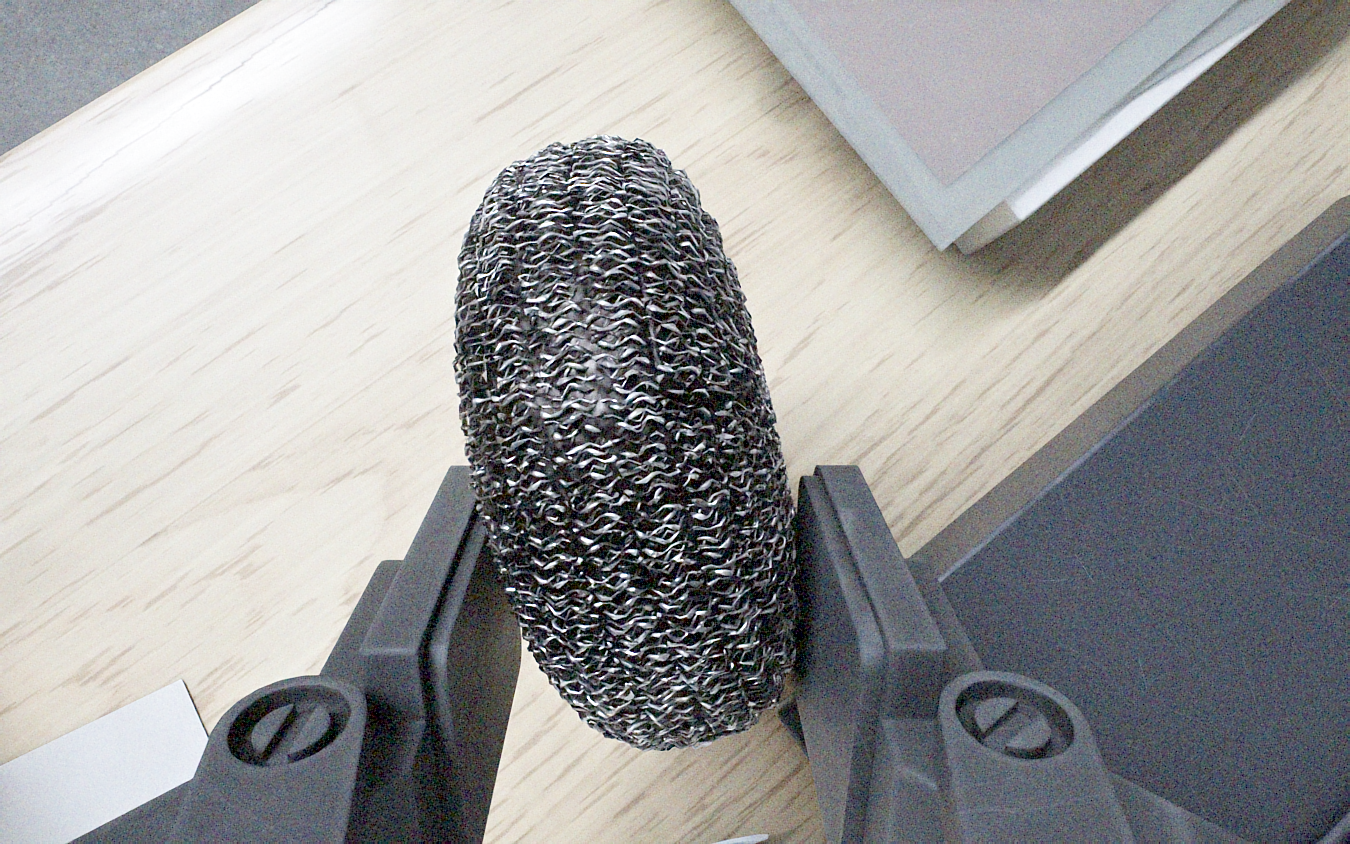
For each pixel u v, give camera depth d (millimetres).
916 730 78
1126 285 212
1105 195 214
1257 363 170
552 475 81
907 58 177
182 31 925
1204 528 165
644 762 186
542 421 81
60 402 179
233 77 191
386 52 196
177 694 175
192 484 181
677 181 102
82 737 172
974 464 202
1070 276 211
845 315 202
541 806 182
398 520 185
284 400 185
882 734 78
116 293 183
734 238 201
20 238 182
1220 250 217
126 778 172
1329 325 173
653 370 81
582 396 81
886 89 176
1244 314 173
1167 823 68
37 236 182
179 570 178
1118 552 162
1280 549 166
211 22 930
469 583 87
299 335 187
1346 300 174
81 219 184
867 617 82
